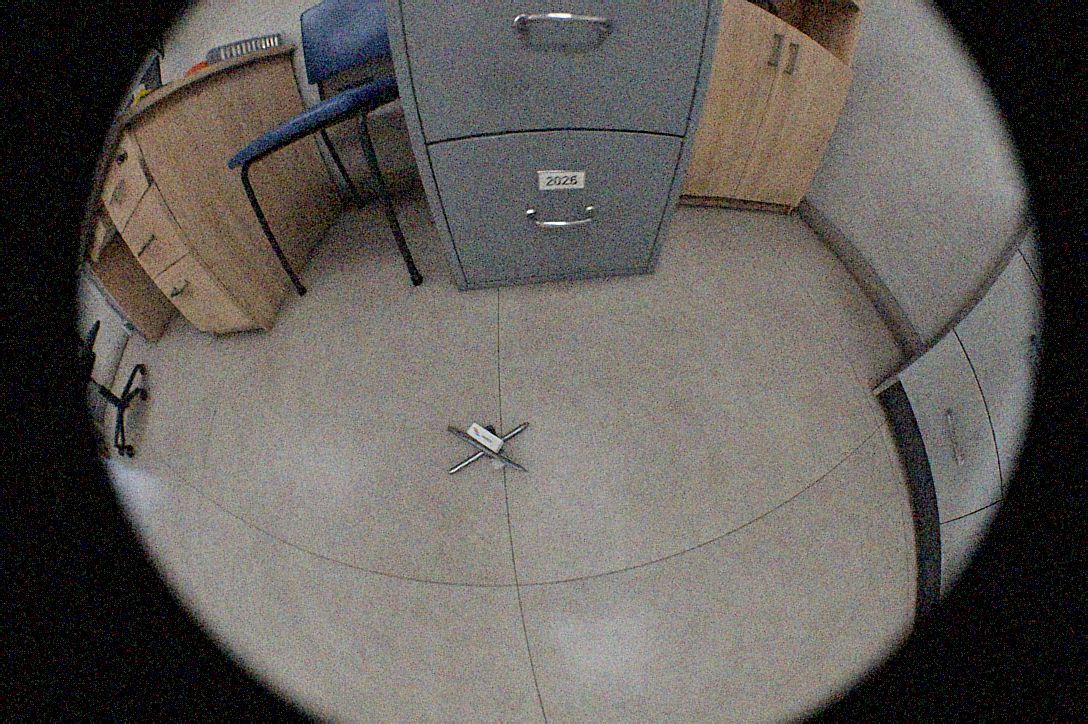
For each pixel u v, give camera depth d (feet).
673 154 1.340
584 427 1.396
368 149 1.243
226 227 1.128
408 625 0.621
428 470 1.205
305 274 2.150
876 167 1.586
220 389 1.227
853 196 2.068
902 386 1.087
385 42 1.413
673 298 1.981
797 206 2.847
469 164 1.258
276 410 1.261
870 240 1.952
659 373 1.597
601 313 1.884
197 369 1.266
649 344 1.729
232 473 0.844
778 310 1.921
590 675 0.506
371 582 0.742
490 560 0.937
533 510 1.116
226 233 1.136
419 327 1.783
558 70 0.947
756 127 1.999
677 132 1.232
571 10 0.721
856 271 2.234
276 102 1.338
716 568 0.852
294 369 1.488
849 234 2.271
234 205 1.181
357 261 2.242
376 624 0.571
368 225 2.638
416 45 0.731
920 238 1.212
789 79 1.513
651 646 0.604
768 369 1.583
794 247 2.539
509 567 0.921
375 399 1.431
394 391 1.476
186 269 0.824
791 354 1.649
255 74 0.895
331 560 0.756
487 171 1.309
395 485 1.127
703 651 0.522
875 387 1.370
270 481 0.935
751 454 1.235
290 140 1.157
